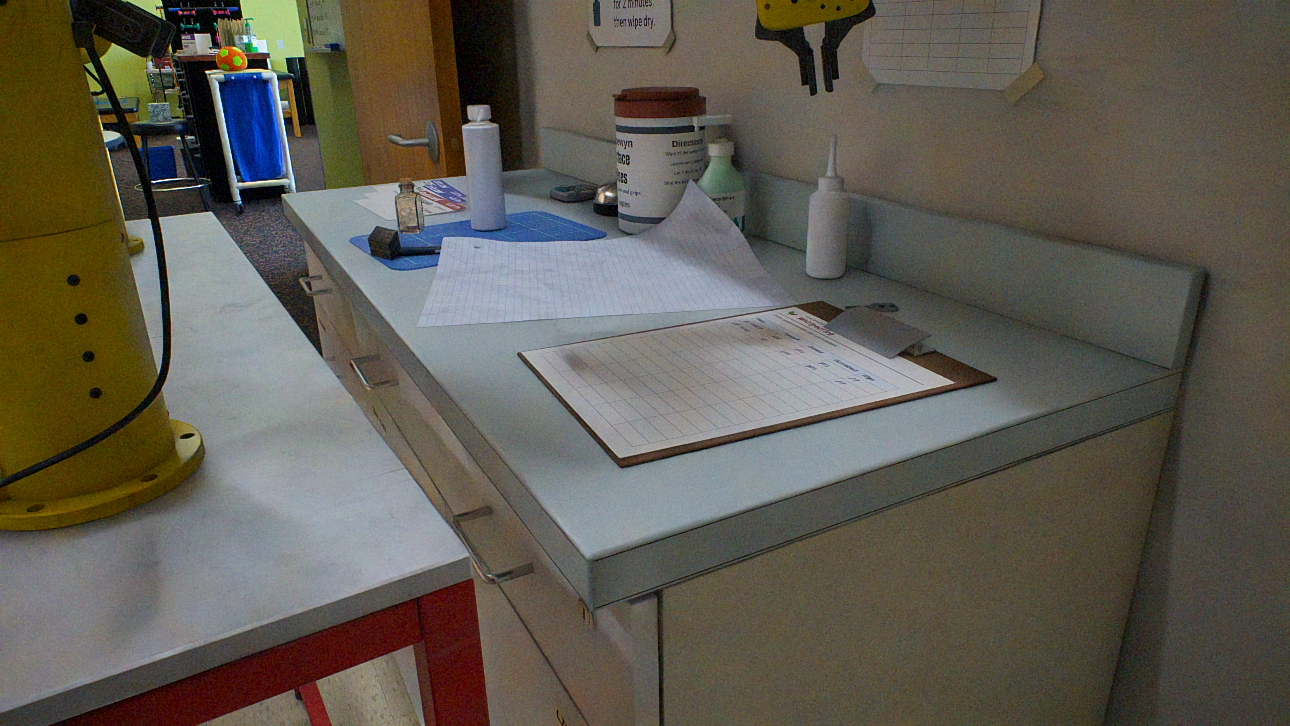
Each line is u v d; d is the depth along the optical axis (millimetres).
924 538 587
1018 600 670
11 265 427
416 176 1979
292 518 466
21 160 417
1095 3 690
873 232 932
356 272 1007
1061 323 747
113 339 470
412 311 860
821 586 551
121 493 477
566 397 638
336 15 3395
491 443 583
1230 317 645
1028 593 673
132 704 366
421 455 949
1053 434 620
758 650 541
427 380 726
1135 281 680
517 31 1785
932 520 584
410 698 1466
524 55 1776
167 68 11067
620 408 618
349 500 483
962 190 844
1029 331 761
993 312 810
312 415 593
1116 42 681
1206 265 653
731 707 546
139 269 984
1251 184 615
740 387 651
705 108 1121
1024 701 725
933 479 571
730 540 499
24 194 422
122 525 464
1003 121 787
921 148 880
